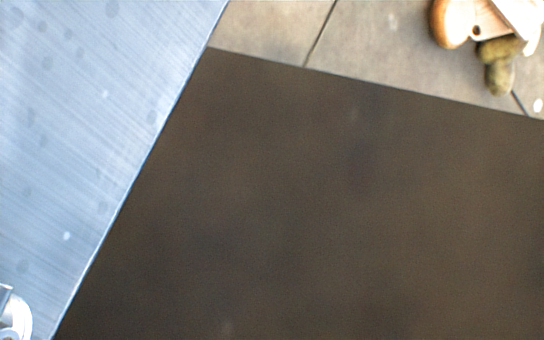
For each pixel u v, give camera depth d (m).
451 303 1.039
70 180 0.376
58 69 0.362
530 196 1.134
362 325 1.040
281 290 1.101
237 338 1.061
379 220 1.153
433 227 1.128
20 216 0.363
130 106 0.389
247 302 1.097
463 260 1.081
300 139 1.297
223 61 1.473
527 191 1.141
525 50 2.405
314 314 1.065
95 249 0.392
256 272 1.130
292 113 1.343
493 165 1.186
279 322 1.066
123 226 1.236
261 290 1.107
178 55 0.401
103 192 0.388
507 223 1.109
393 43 2.084
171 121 1.384
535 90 2.552
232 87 1.417
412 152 1.233
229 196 1.239
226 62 1.470
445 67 2.240
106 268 1.184
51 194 0.371
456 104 1.287
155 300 1.128
